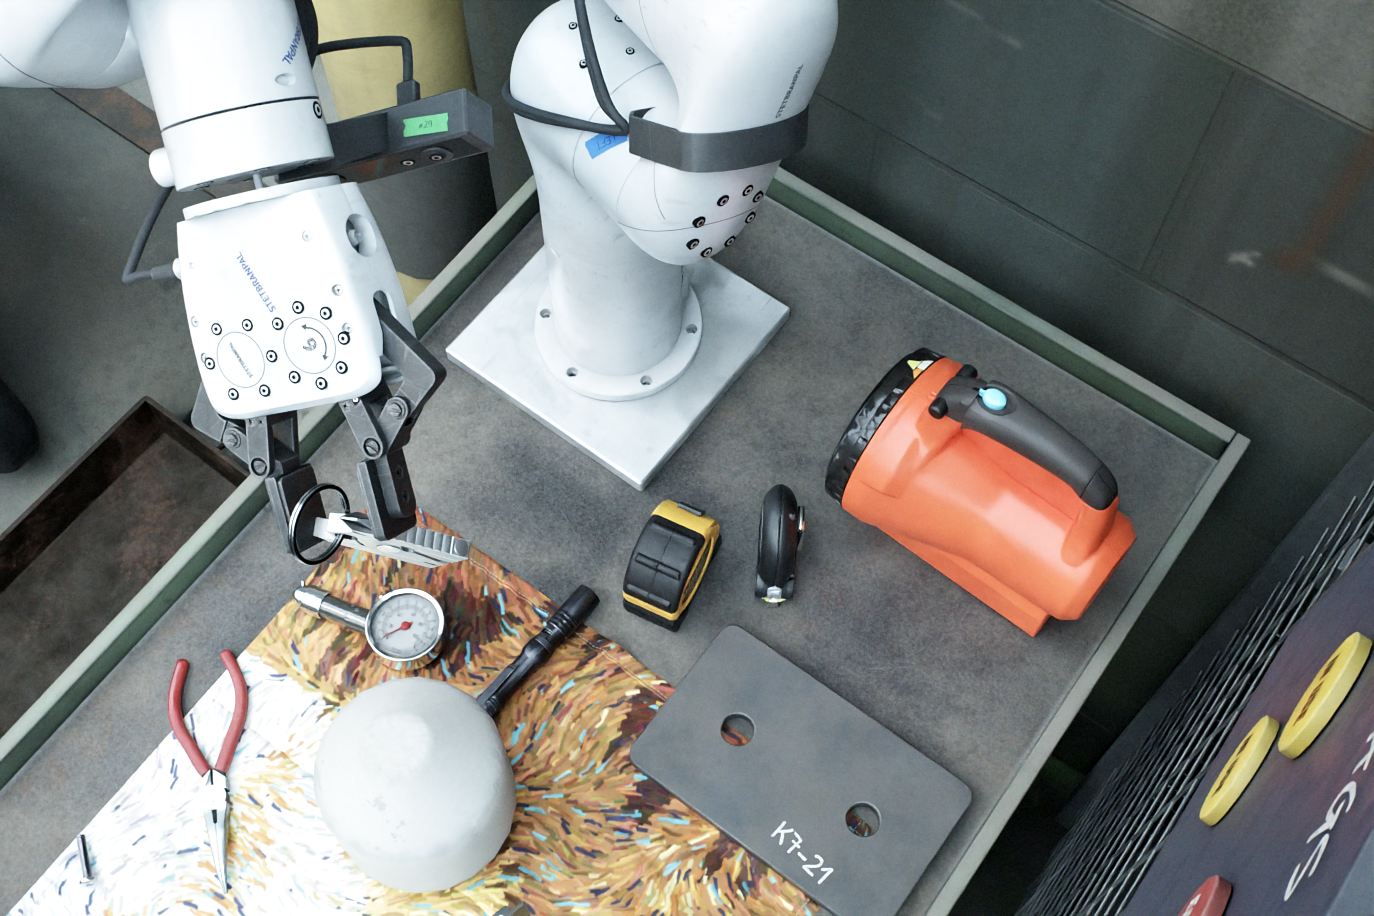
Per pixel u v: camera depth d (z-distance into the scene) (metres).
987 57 1.079
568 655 1.090
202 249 0.750
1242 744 0.626
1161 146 1.039
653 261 1.045
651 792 1.047
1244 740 0.628
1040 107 1.084
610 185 0.903
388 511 0.767
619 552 1.125
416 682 0.956
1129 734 1.573
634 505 1.142
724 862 1.026
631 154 0.888
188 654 1.094
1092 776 1.709
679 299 1.132
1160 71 0.992
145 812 1.044
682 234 0.898
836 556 1.122
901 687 1.078
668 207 0.880
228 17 0.711
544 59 0.918
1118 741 1.612
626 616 1.104
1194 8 0.939
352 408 0.754
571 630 1.085
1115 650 1.060
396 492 0.764
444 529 1.134
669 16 0.822
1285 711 0.618
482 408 1.179
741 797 1.034
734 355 1.180
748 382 1.186
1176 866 0.638
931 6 1.076
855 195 1.296
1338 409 1.126
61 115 2.368
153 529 2.058
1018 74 1.073
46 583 2.025
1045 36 1.031
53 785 1.054
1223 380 1.182
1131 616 1.070
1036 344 1.185
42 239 2.268
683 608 1.081
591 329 1.109
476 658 1.090
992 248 1.237
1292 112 0.951
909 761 1.044
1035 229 1.186
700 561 1.077
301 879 1.024
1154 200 1.082
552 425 1.159
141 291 2.227
